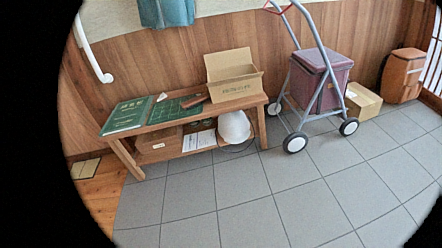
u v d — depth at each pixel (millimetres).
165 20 784
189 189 973
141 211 869
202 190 964
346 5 1125
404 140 1091
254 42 1106
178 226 804
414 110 1315
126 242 721
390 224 705
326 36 1213
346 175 953
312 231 744
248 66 1100
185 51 1024
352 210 794
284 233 751
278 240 729
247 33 1065
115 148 862
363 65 1446
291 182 959
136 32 894
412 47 1305
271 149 1162
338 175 960
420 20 1216
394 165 955
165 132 1061
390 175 909
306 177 974
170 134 1043
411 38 1346
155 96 1084
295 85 1115
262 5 1000
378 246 640
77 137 1096
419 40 1273
